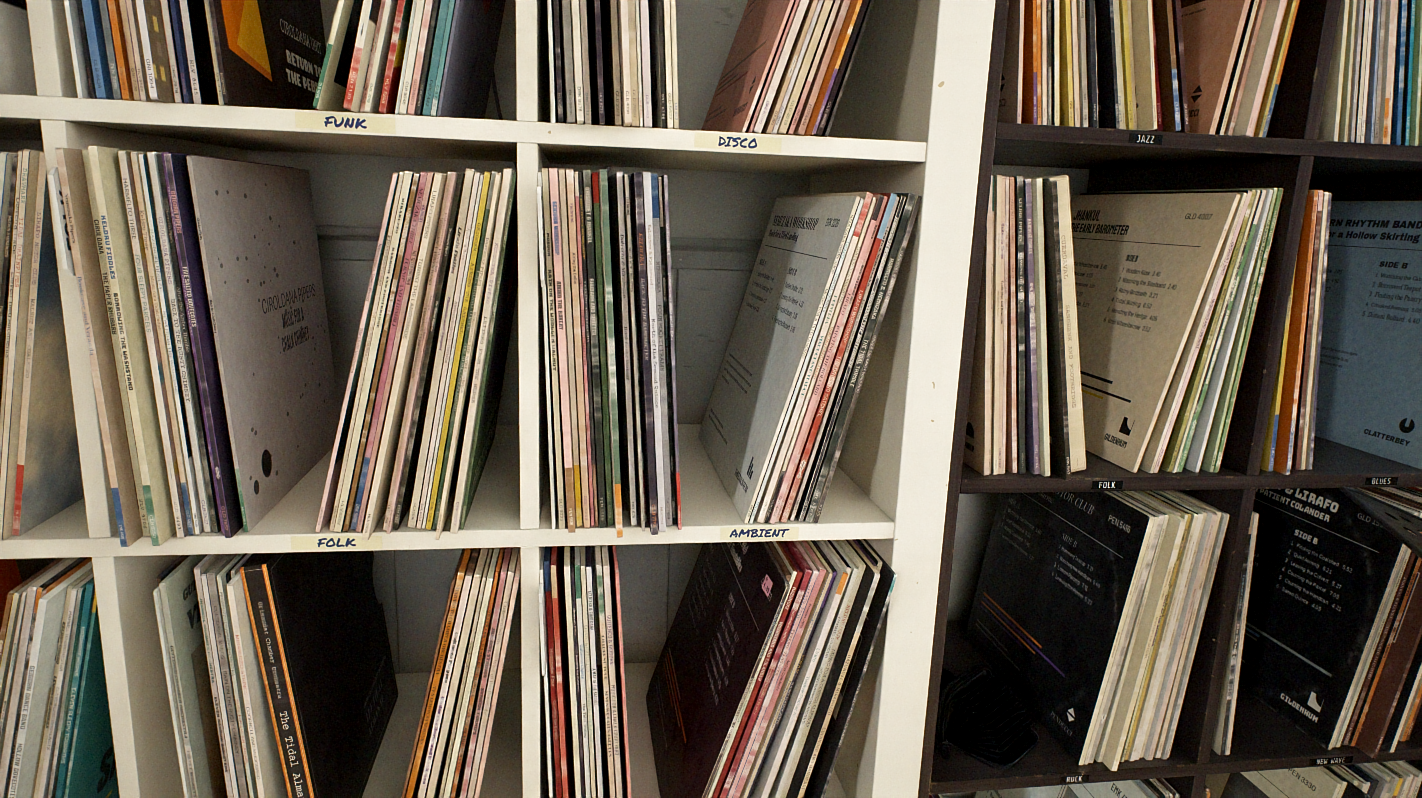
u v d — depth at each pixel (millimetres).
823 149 750
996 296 899
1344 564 1108
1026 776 1018
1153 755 1064
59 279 681
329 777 849
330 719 870
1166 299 983
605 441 780
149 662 795
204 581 750
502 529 779
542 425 856
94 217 675
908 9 806
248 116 677
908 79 805
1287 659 1166
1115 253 1094
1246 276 940
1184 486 968
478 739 815
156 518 710
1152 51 847
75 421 777
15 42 673
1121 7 857
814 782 888
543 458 889
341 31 671
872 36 903
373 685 1030
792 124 741
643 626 1342
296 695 788
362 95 691
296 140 803
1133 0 855
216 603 755
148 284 691
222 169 741
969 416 961
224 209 740
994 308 904
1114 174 1219
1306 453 1010
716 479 946
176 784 851
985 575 1307
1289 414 974
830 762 864
